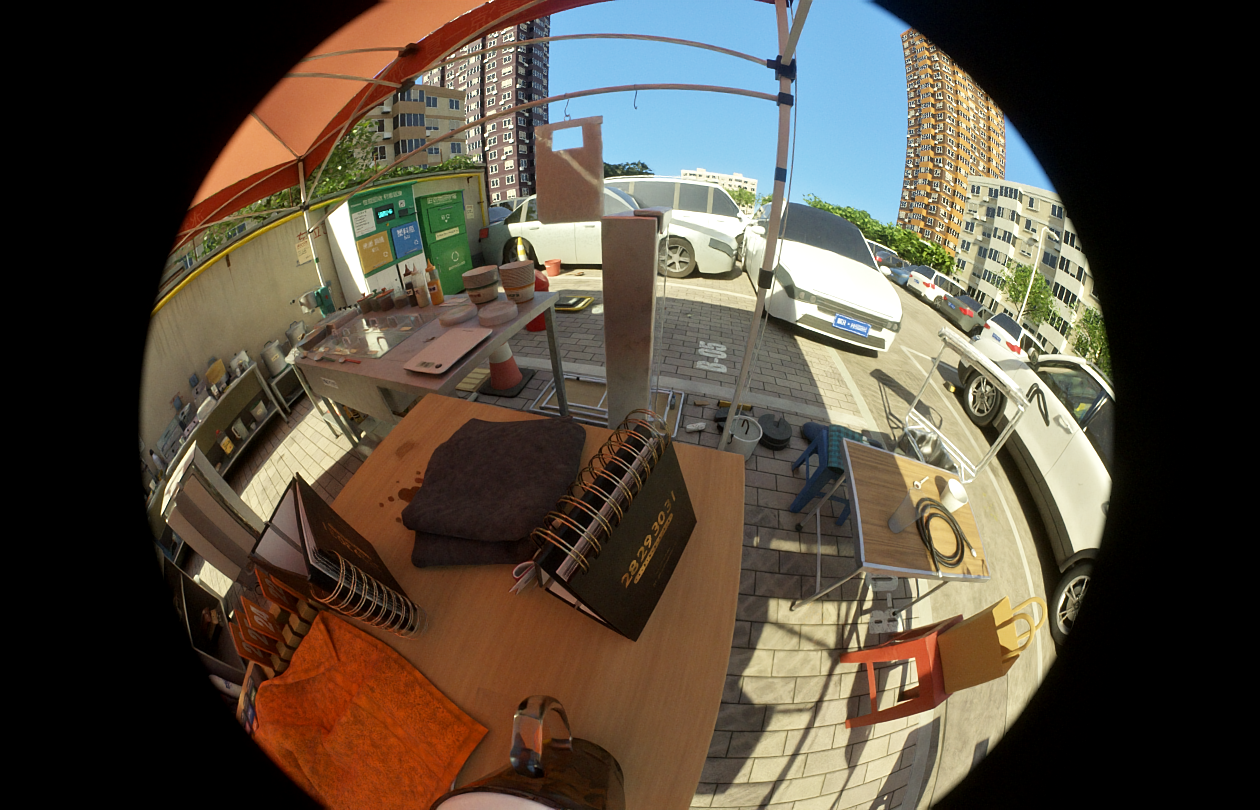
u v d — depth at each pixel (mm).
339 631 156
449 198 2961
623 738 141
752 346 947
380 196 1901
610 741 139
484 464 311
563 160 664
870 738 389
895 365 2529
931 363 2771
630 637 199
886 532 591
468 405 440
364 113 441
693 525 288
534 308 860
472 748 110
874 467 776
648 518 214
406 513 247
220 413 940
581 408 1806
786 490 1367
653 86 447
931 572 458
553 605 231
